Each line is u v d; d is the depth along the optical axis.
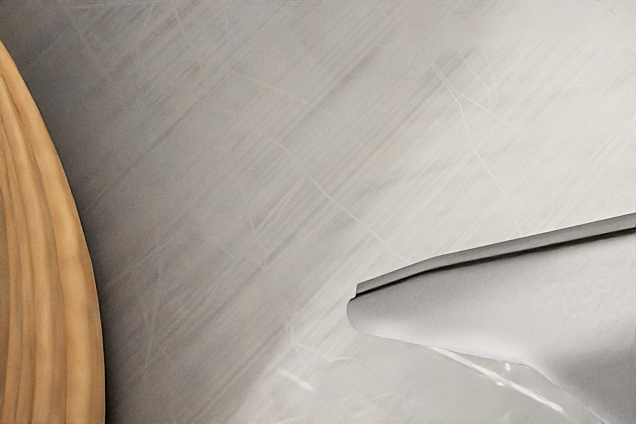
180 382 0.180
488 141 0.190
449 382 0.178
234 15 0.200
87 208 0.191
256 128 0.193
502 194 0.187
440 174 0.189
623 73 0.192
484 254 0.086
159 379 0.181
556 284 0.076
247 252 0.186
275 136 0.192
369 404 0.178
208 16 0.200
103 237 0.189
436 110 0.192
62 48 0.200
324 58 0.196
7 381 0.146
